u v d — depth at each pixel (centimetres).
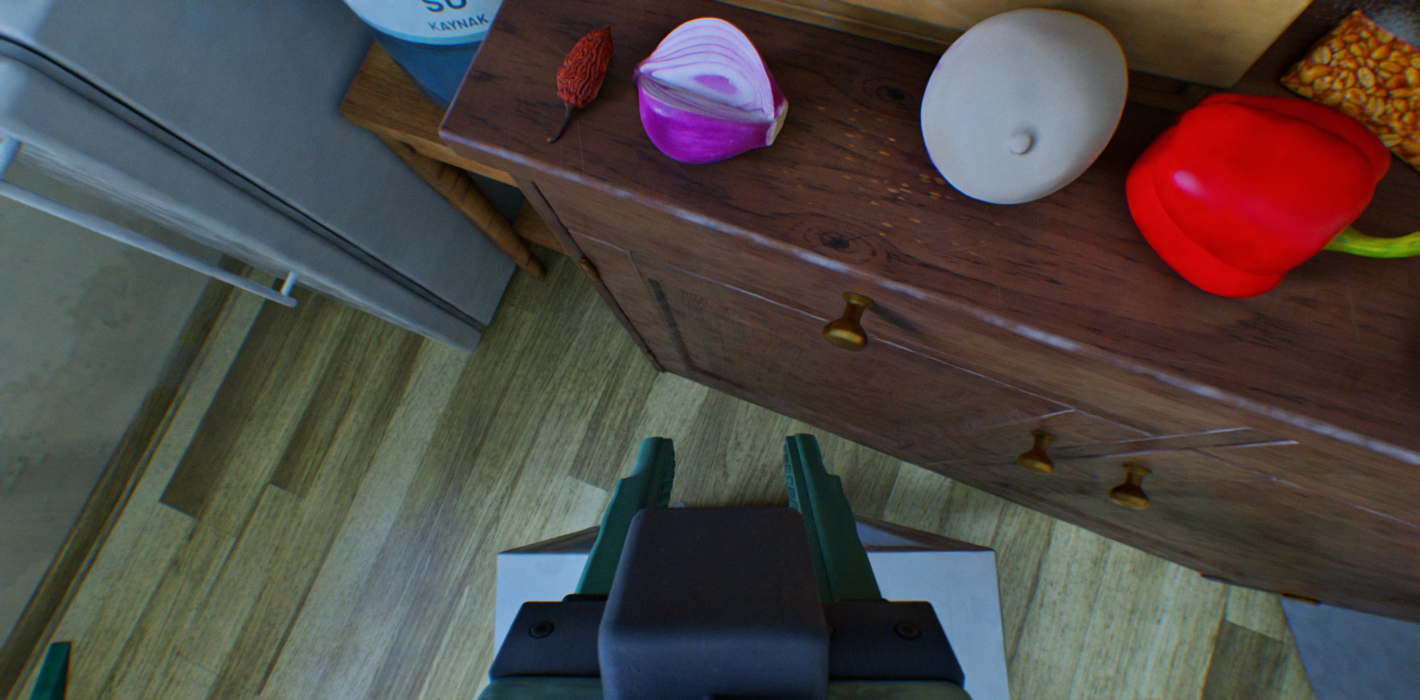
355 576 119.2
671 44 31.6
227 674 117.9
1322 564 65.1
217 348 130.9
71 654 121.2
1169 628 105.4
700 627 8.3
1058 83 25.8
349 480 122.9
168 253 62.0
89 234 104.9
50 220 99.3
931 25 33.4
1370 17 33.5
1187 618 105.4
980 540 110.6
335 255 77.6
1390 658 87.5
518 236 109.6
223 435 127.1
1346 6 33.8
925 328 42.3
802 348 61.7
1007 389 48.2
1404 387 30.0
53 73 47.0
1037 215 33.1
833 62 35.9
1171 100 32.7
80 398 112.9
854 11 34.3
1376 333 30.5
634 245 50.0
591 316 124.9
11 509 109.4
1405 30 33.2
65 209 52.9
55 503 115.7
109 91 49.8
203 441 127.2
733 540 10.2
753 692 8.3
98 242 106.5
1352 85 31.5
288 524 122.3
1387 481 37.4
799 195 34.5
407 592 117.8
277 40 60.7
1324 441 30.9
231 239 64.8
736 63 30.7
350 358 127.8
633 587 9.2
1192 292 31.7
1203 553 85.3
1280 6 26.6
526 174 38.1
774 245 34.3
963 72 27.4
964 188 29.7
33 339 103.0
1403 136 31.0
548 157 36.3
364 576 119.1
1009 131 26.8
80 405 113.3
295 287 131.9
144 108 52.2
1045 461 55.1
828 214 34.2
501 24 38.3
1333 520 48.7
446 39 52.2
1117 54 26.5
